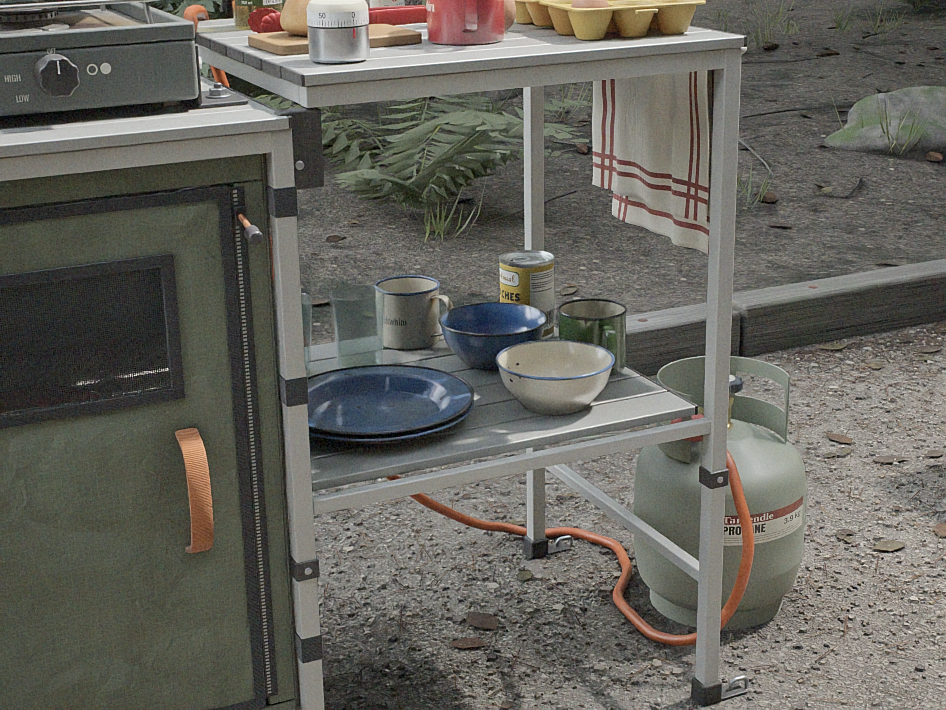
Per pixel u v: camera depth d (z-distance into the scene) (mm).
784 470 2091
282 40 1643
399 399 1861
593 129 2085
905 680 2008
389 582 2298
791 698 1972
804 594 2238
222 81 2005
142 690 1620
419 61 1559
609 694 1990
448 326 2034
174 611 1612
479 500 2573
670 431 1818
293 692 1708
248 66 1661
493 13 1664
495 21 1669
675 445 2096
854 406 2953
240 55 1661
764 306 3221
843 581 2274
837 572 2296
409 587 2281
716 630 1933
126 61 1491
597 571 2319
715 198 1759
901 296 3374
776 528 2084
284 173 1517
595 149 2089
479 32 1660
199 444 1547
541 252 2120
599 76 1639
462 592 2264
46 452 1502
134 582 1581
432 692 2003
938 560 2332
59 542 1529
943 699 1963
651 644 2109
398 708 1968
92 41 1472
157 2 4685
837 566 2320
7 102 1454
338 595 2262
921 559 2337
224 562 1621
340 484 1673
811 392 3030
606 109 2059
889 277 3384
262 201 1530
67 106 1479
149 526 1573
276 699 1701
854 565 2322
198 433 1559
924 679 2010
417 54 1608
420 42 1688
